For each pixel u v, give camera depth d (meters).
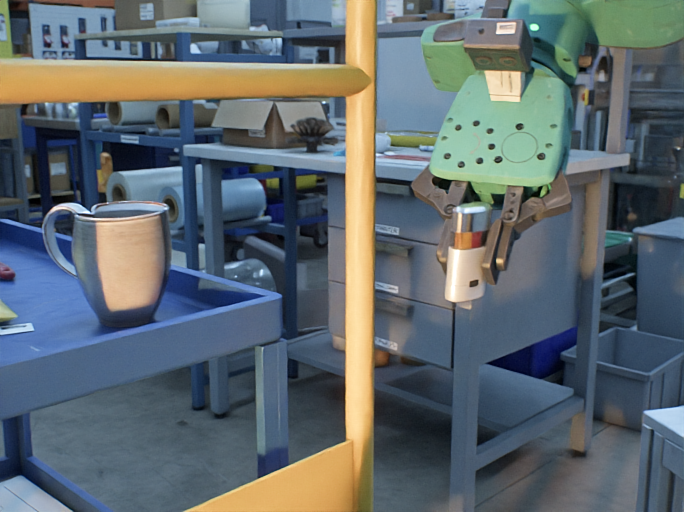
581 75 4.213
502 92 0.643
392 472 2.358
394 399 2.894
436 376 2.579
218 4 2.857
